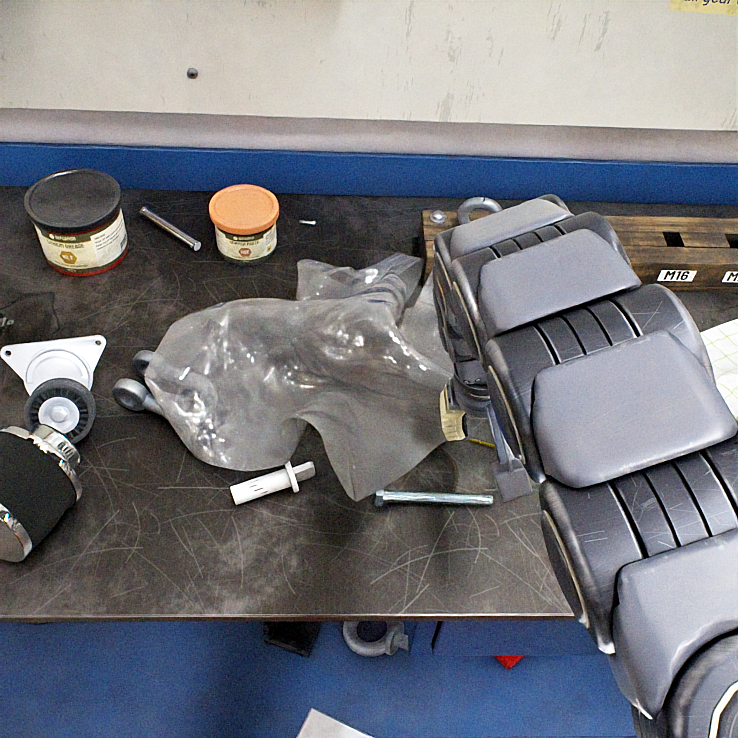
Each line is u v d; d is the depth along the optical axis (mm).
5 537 658
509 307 281
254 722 1141
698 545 220
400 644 1187
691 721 205
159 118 956
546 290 281
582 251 291
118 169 995
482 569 723
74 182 907
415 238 991
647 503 227
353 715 1154
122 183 1011
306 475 757
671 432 235
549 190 1036
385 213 1016
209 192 1023
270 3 809
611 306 267
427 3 813
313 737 623
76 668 1174
